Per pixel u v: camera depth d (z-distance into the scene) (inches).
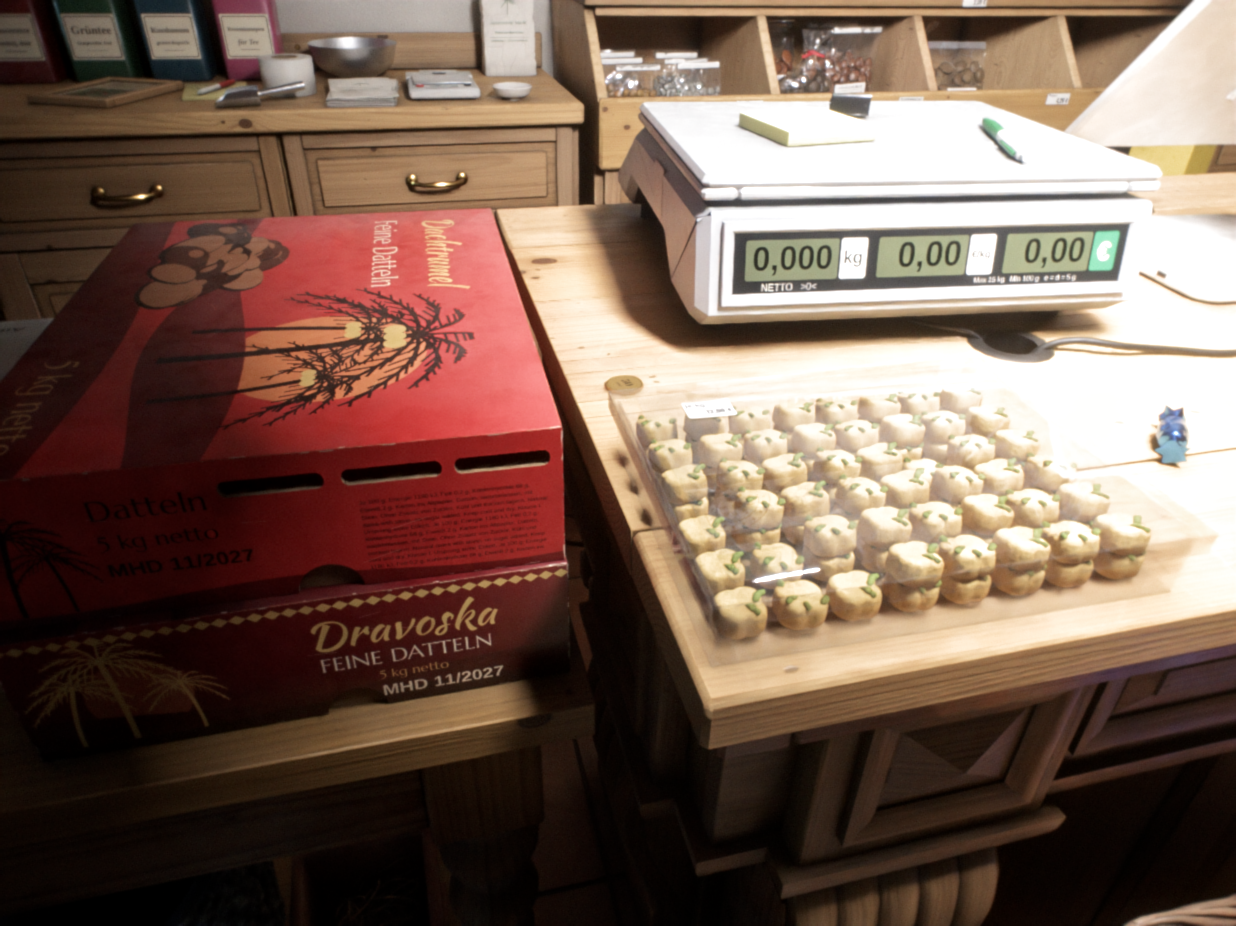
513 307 22.16
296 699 18.96
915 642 14.11
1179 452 18.70
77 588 16.52
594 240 31.46
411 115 56.81
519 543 18.36
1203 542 16.61
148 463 15.55
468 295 22.83
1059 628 14.47
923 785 18.68
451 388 18.31
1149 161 58.87
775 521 15.47
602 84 59.39
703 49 74.21
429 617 18.64
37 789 17.64
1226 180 41.30
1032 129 26.78
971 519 15.52
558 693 20.14
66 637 16.61
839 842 19.58
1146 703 21.46
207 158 56.35
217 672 18.00
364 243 26.29
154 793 17.95
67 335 20.13
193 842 21.08
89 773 18.00
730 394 21.40
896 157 23.10
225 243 25.98
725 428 19.96
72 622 16.91
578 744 56.07
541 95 61.50
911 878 21.78
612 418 20.24
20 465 15.40
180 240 26.11
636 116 59.73
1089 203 22.76
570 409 21.89
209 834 21.07
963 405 19.21
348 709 19.59
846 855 19.98
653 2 60.02
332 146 57.53
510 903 26.44
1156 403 21.50
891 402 18.79
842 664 13.66
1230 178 41.66
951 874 22.04
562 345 23.65
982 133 26.09
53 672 16.97
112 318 21.05
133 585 16.77
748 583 15.28
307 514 16.78
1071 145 24.90
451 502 17.39
